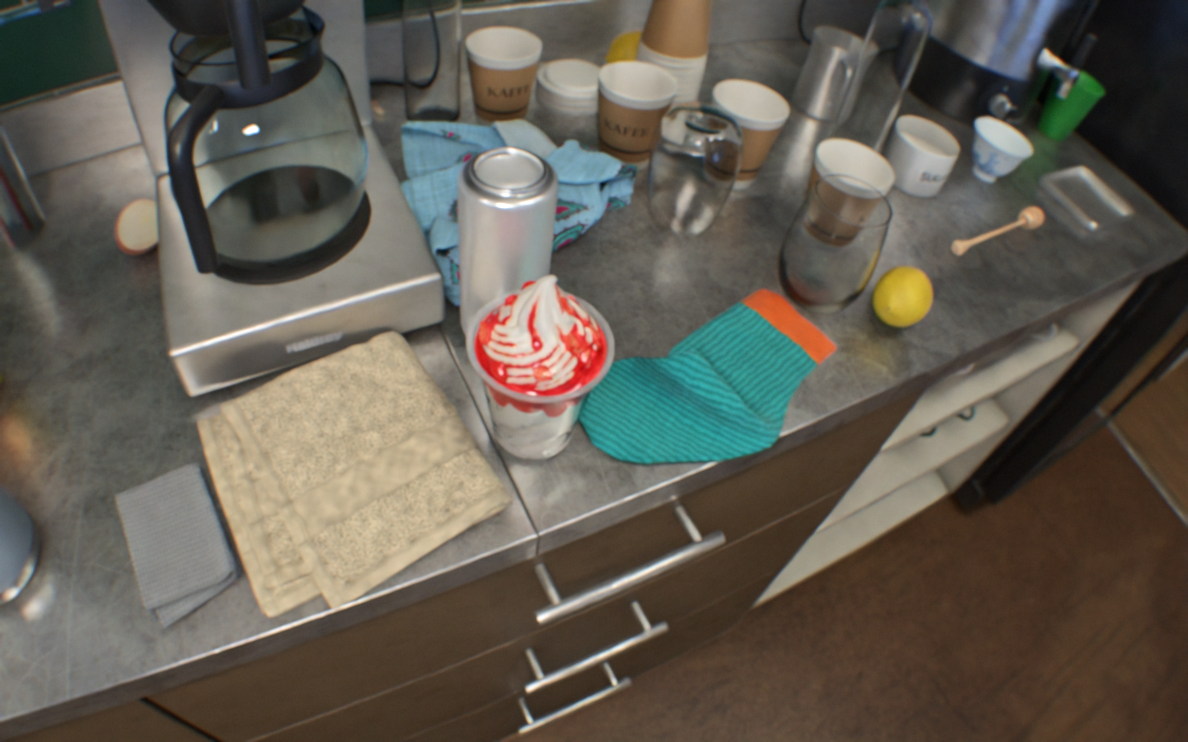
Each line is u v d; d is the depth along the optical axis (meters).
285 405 0.472
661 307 0.602
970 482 1.518
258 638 0.392
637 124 0.666
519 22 0.795
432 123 0.715
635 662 1.051
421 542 0.430
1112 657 1.368
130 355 0.504
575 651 0.812
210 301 0.471
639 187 0.705
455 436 0.480
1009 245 0.743
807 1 0.958
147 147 0.525
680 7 0.704
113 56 0.601
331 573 0.409
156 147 0.529
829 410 0.554
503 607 0.574
